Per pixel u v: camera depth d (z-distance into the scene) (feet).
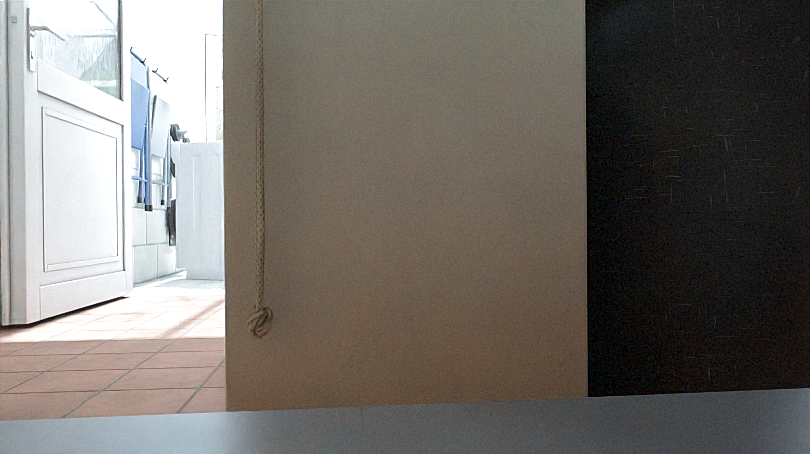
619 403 1.256
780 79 2.059
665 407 1.226
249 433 1.093
